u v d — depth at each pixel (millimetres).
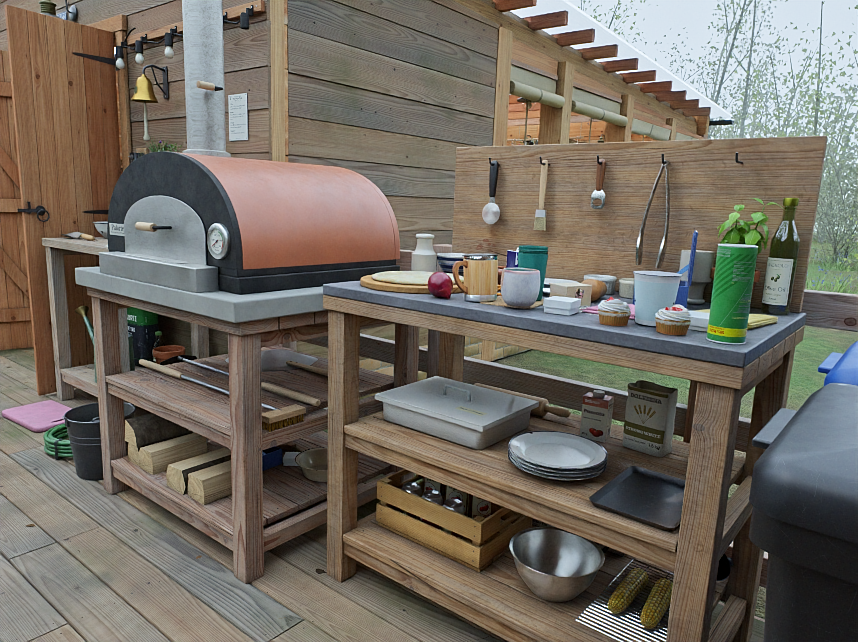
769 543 685
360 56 3259
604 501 1398
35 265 3391
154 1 3351
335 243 2055
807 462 675
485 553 1712
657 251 1750
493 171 2007
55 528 2164
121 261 2051
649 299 1287
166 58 3348
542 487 1460
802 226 1524
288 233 1911
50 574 1904
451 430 1705
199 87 1913
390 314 1627
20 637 1631
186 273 1811
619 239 1814
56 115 3382
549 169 1925
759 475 692
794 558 670
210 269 1815
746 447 1781
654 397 1650
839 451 691
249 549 1874
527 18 4631
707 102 7021
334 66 3135
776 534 679
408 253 2481
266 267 1855
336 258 2064
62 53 3367
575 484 1482
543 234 1965
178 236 1937
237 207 1796
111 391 2323
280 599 1824
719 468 1165
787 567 691
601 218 1840
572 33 4890
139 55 3369
